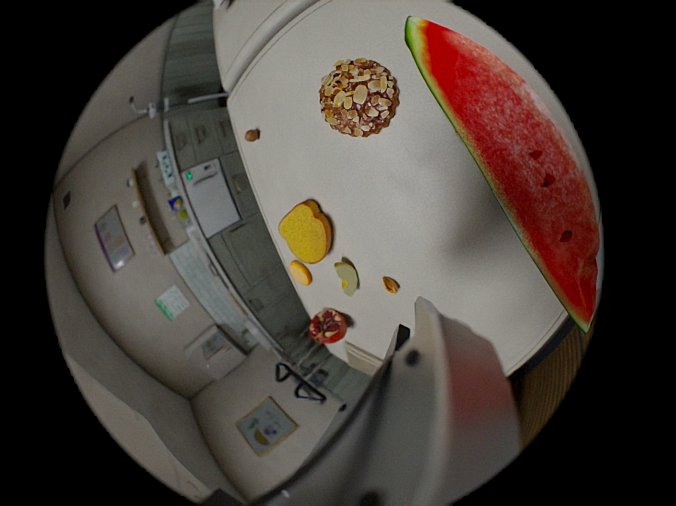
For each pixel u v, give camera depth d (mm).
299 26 65
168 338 1144
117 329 593
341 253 283
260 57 129
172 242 1207
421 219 161
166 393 842
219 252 1161
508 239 93
